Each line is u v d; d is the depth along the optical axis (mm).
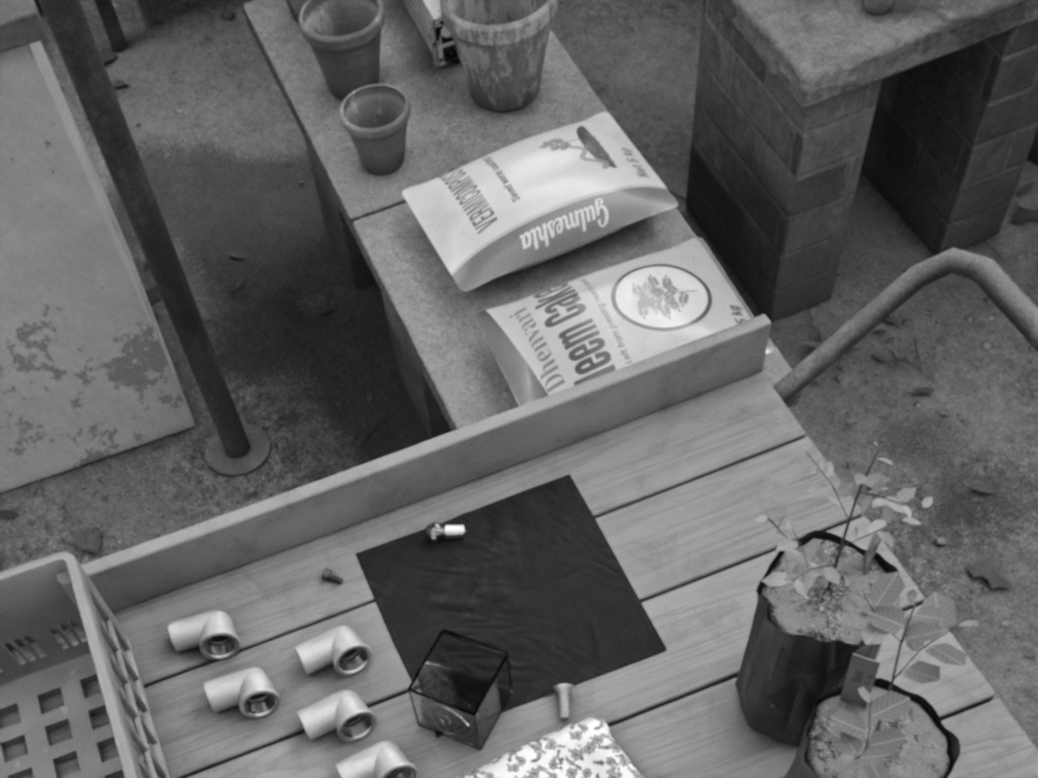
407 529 1374
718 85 2345
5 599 1204
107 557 1301
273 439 2483
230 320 2658
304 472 2432
